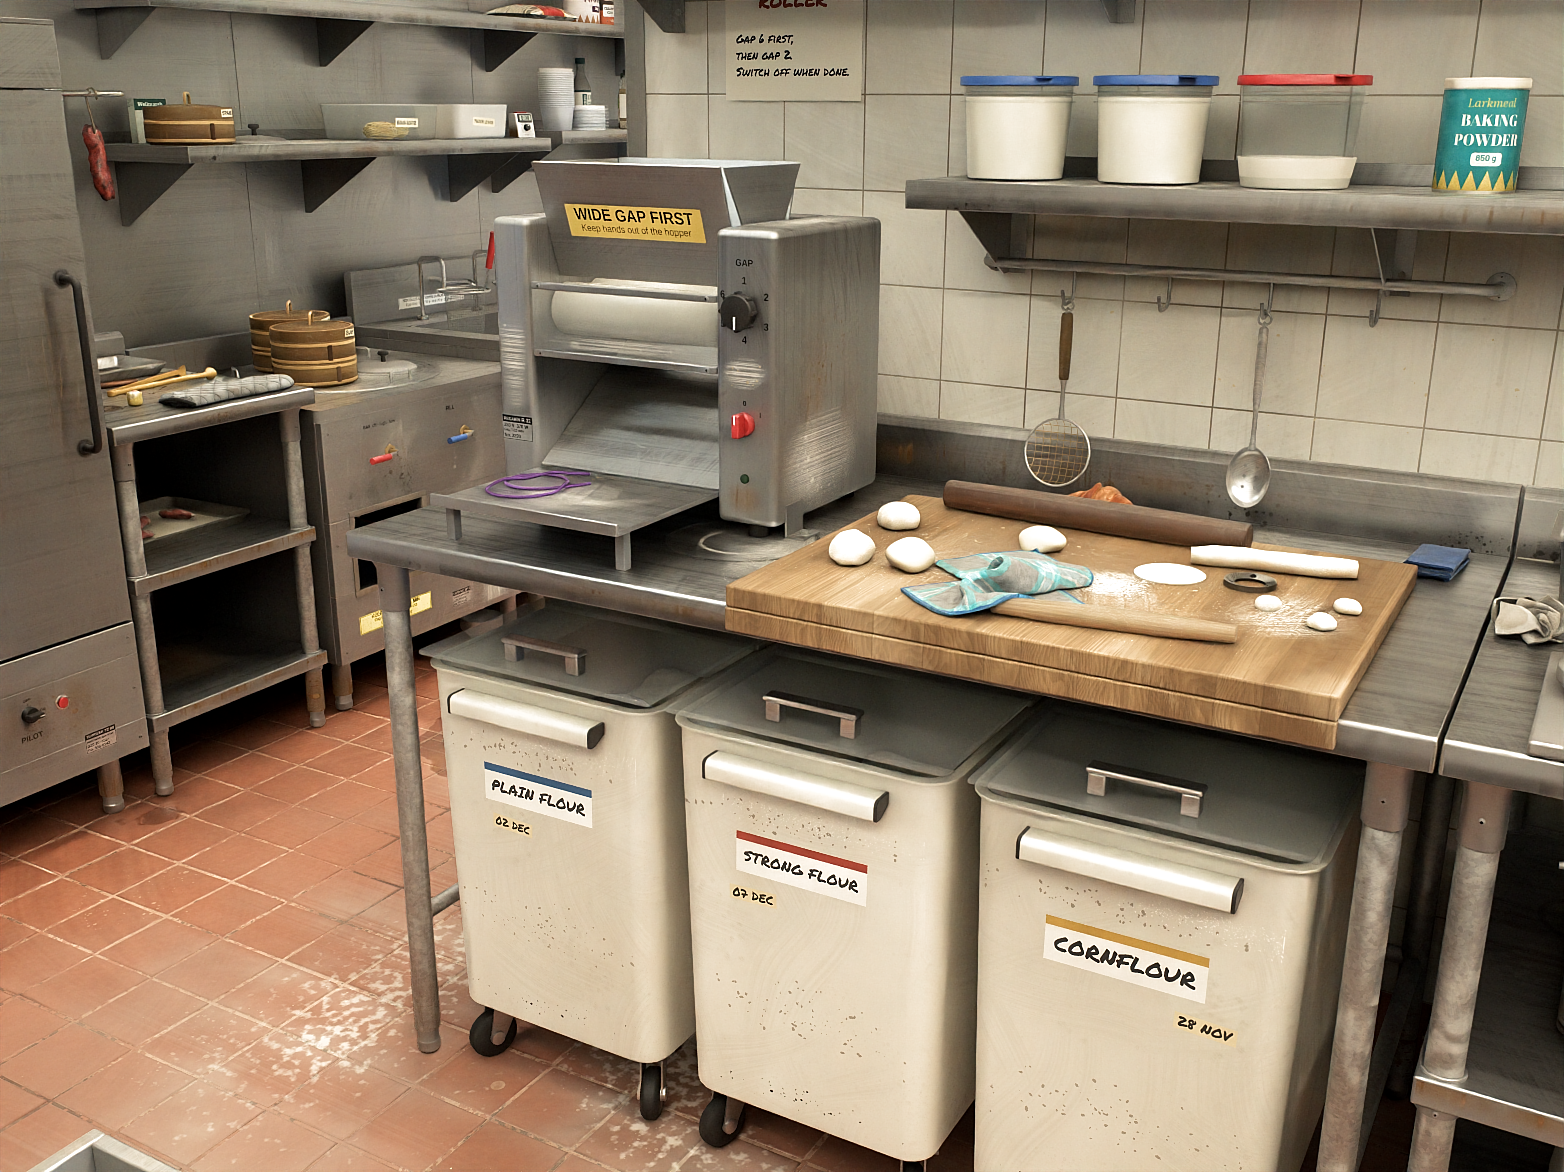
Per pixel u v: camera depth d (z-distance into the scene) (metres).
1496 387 2.104
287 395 3.497
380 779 3.507
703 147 2.633
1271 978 1.717
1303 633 1.719
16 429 2.923
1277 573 1.940
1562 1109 1.582
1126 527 2.080
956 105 2.386
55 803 3.380
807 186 2.553
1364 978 1.642
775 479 2.144
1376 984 1.646
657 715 2.099
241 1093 2.392
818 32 2.465
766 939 2.080
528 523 2.266
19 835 3.230
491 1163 2.237
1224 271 2.189
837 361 2.248
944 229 2.450
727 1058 2.182
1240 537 1.999
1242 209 1.953
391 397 3.790
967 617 1.766
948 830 1.911
